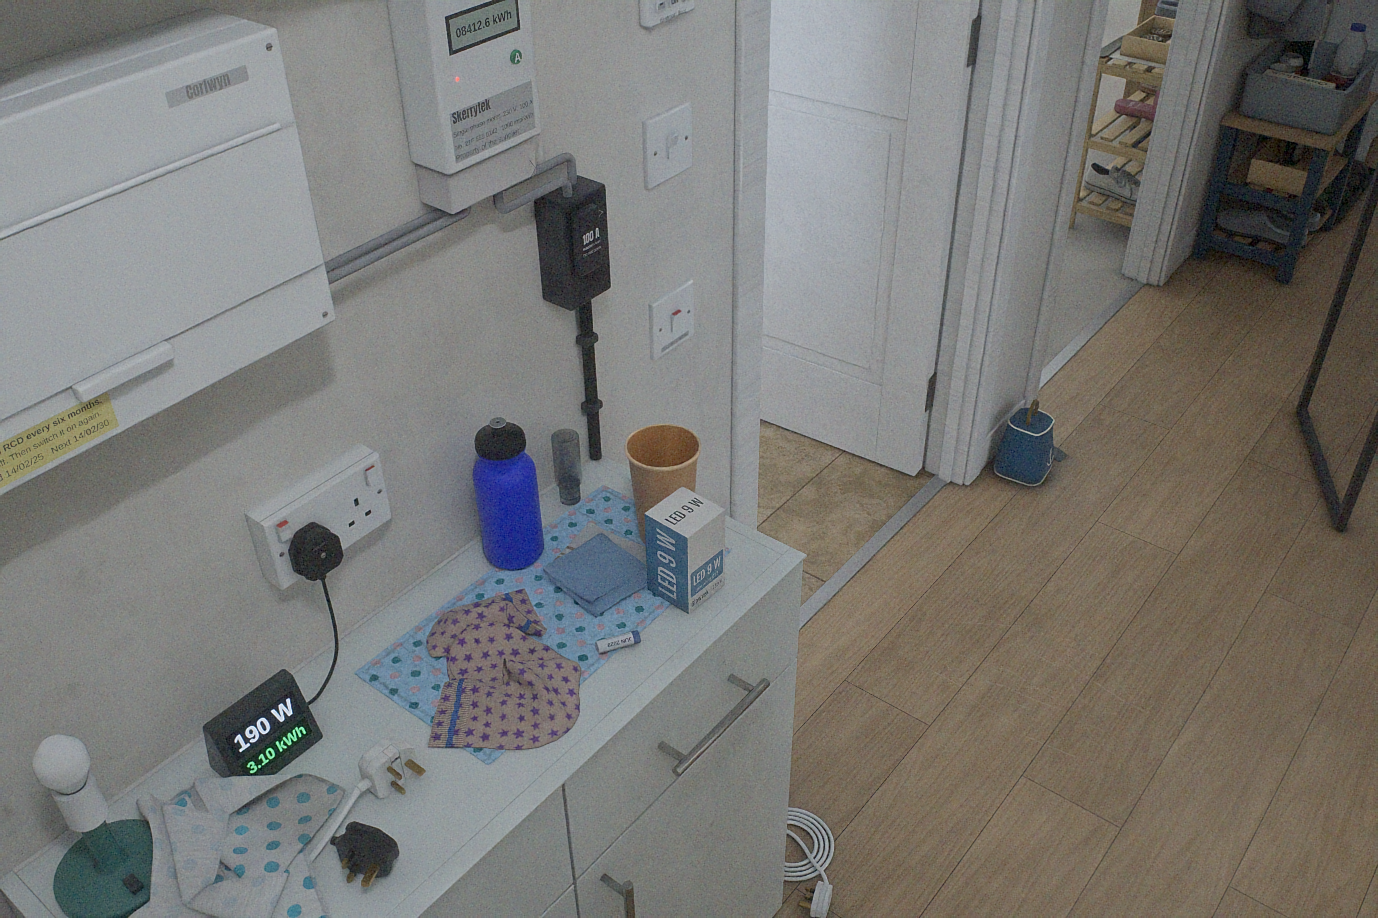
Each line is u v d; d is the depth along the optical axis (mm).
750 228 1726
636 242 1555
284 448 1225
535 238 1403
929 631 2517
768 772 1662
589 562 1455
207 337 988
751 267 1767
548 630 1386
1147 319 3482
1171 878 2042
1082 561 2676
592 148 1422
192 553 1181
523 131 1241
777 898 1894
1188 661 2434
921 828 2136
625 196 1503
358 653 1366
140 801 1170
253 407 1175
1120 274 3692
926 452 2925
